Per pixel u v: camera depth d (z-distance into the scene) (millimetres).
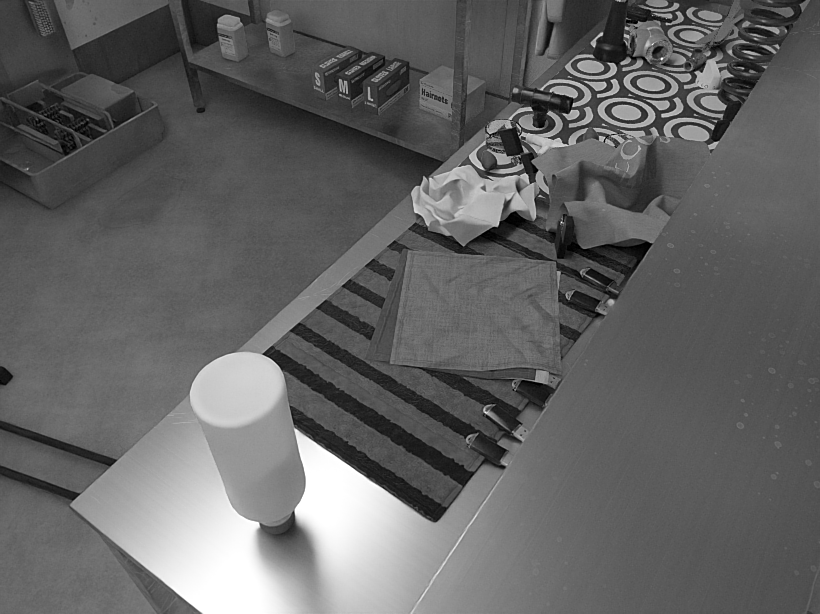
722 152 634
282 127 2996
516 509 392
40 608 1594
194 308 2255
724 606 353
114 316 2233
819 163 622
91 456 1805
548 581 364
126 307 2260
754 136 652
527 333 774
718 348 473
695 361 465
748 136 652
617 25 1182
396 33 2803
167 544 614
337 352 761
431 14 2654
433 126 2542
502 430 691
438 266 850
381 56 2666
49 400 2004
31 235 2514
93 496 647
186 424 702
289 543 614
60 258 2427
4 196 2677
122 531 623
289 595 583
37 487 1750
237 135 2956
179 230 2526
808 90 712
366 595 582
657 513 390
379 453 673
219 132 2973
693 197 588
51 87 2928
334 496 646
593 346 475
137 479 659
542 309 799
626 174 876
